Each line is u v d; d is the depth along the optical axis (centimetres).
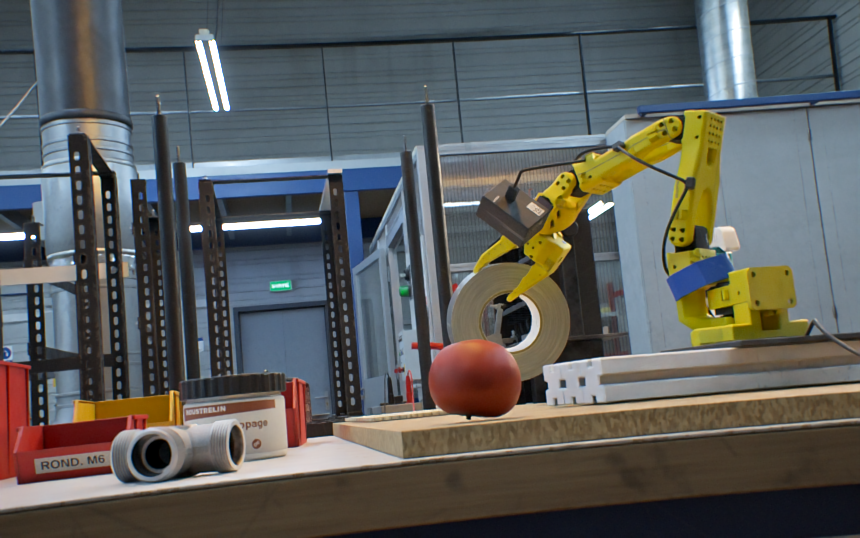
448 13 1152.7
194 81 1103.1
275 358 1084.6
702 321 104.9
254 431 84.9
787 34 1034.7
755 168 539.8
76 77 326.6
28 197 817.7
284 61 1120.3
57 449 89.9
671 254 105.9
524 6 1166.1
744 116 542.8
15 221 911.9
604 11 1178.4
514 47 1158.8
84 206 168.7
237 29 1117.2
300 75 1119.9
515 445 65.1
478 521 68.0
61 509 59.5
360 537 66.8
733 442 65.5
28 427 93.3
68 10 329.1
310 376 1087.1
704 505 70.2
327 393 1086.5
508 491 63.1
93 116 326.1
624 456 64.4
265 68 1115.6
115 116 330.7
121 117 332.9
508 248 119.1
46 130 328.5
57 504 59.5
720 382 91.6
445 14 1152.1
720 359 91.9
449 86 1141.6
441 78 1141.5
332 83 1123.7
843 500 71.6
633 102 1168.6
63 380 317.8
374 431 81.0
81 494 63.6
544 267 118.0
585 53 1168.6
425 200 551.0
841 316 535.0
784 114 545.9
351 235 850.4
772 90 1069.5
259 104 1109.4
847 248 540.5
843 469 66.2
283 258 1090.5
